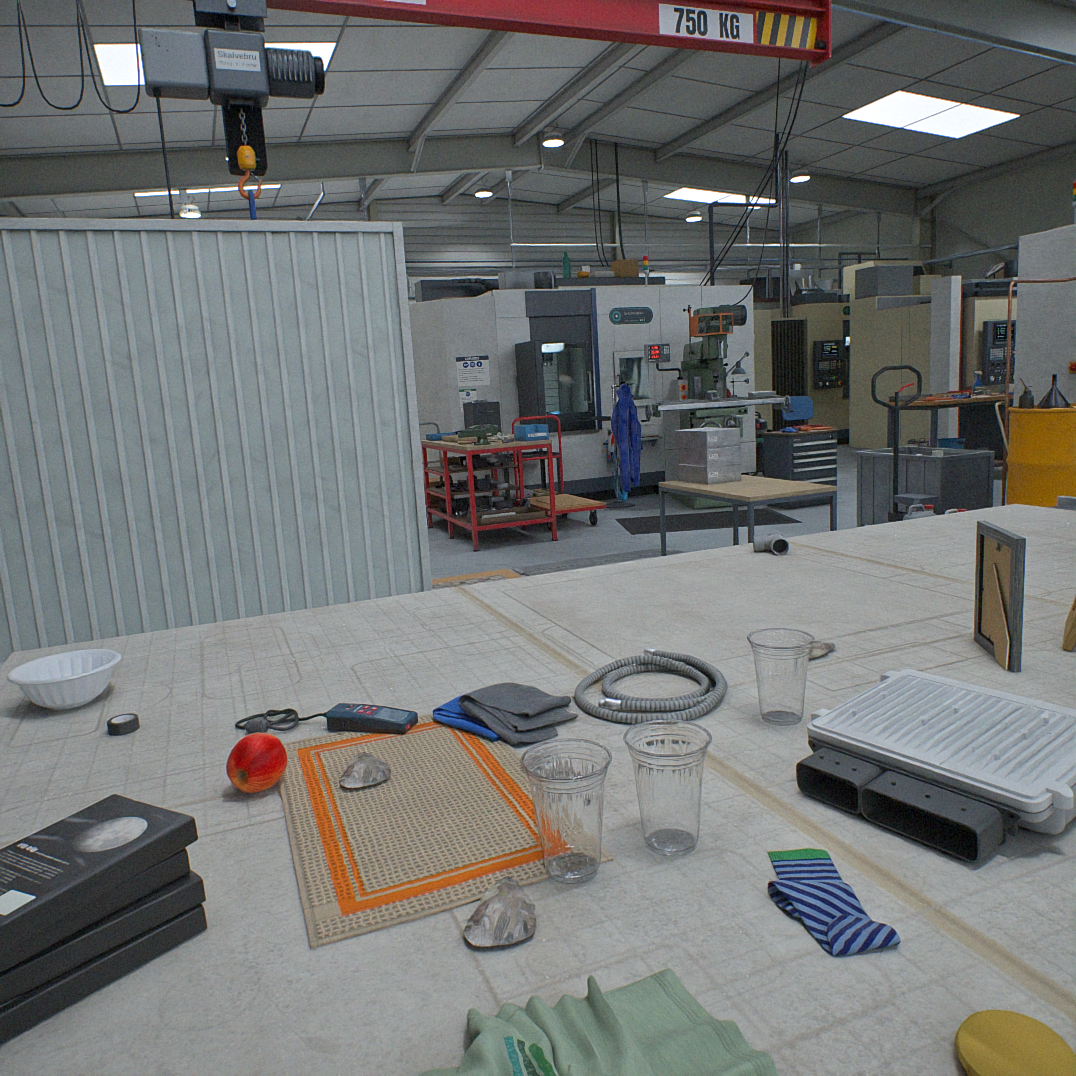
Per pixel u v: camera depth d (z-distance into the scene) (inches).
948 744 38.16
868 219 689.21
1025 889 32.13
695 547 258.05
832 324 548.87
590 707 51.48
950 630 63.48
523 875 34.89
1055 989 26.96
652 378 370.16
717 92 443.84
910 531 101.66
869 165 566.85
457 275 664.82
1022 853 34.47
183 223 124.14
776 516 301.95
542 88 428.99
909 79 422.57
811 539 100.58
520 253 680.71
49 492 122.89
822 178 591.11
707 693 53.94
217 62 125.89
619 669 57.66
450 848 37.30
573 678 58.22
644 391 386.54
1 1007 27.61
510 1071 23.81
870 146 527.41
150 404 126.36
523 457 332.28
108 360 123.26
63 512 124.04
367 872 35.82
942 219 620.12
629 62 408.06
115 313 123.05
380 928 32.09
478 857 36.44
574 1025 26.00
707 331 324.42
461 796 42.01
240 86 127.47
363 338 136.54
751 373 389.66
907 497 221.09
